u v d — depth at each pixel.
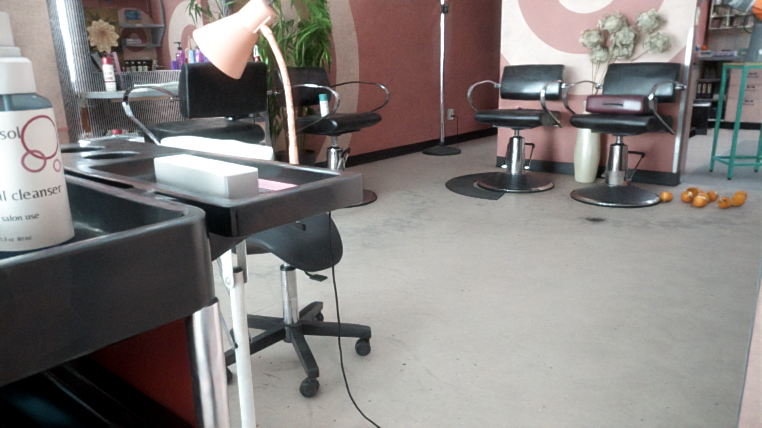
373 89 5.490
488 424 1.551
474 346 1.971
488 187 4.300
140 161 0.481
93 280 0.252
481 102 7.058
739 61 7.146
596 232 3.216
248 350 1.165
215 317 0.309
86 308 0.251
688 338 1.999
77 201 0.385
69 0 3.223
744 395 1.147
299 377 1.801
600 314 2.196
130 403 0.359
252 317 1.975
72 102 3.359
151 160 0.489
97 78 3.387
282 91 3.892
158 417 0.344
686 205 3.746
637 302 2.296
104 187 0.364
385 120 5.697
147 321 0.274
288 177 0.432
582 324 2.117
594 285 2.474
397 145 5.905
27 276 0.231
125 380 0.386
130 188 0.371
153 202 0.325
